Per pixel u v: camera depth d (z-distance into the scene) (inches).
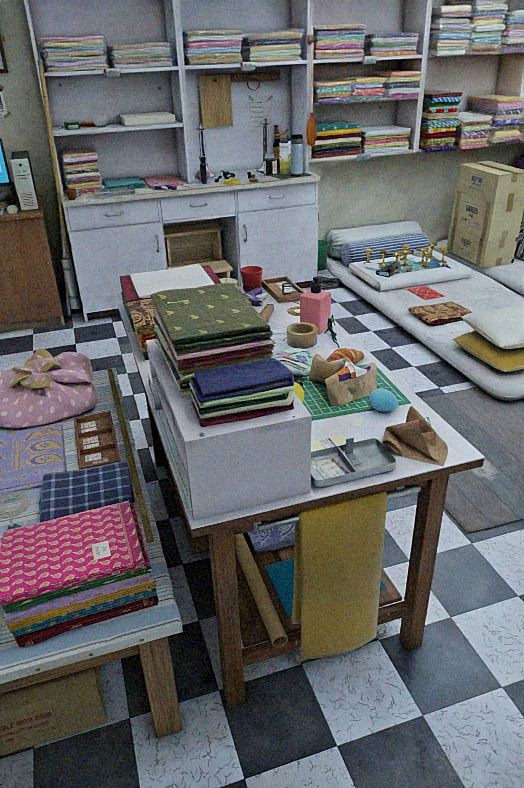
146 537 62.24
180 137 153.54
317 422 61.30
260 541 74.35
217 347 50.88
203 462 46.80
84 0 139.00
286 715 64.23
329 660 69.73
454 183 191.09
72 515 56.68
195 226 167.58
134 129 144.67
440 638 71.78
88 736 62.97
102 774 59.65
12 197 147.00
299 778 58.73
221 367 49.65
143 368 72.68
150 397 66.69
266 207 156.72
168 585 56.96
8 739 60.69
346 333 79.37
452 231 183.08
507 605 75.57
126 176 159.85
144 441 109.20
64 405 81.51
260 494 50.20
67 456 75.39
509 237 170.10
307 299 77.64
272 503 50.86
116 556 51.91
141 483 70.23
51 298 150.74
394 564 82.00
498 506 91.01
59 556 52.11
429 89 173.87
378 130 164.66
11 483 70.25
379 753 60.53
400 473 53.78
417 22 156.75
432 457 54.90
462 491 94.24
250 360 51.51
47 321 155.17
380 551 58.23
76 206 142.40
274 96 161.74
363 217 186.99
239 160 166.89
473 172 168.81
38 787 58.79
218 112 158.01
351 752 60.70
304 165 162.72
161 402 58.13
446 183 190.23
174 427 54.21
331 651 62.74
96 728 63.71
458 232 180.38
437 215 194.69
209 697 66.27
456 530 87.21
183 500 51.56
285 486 50.63
